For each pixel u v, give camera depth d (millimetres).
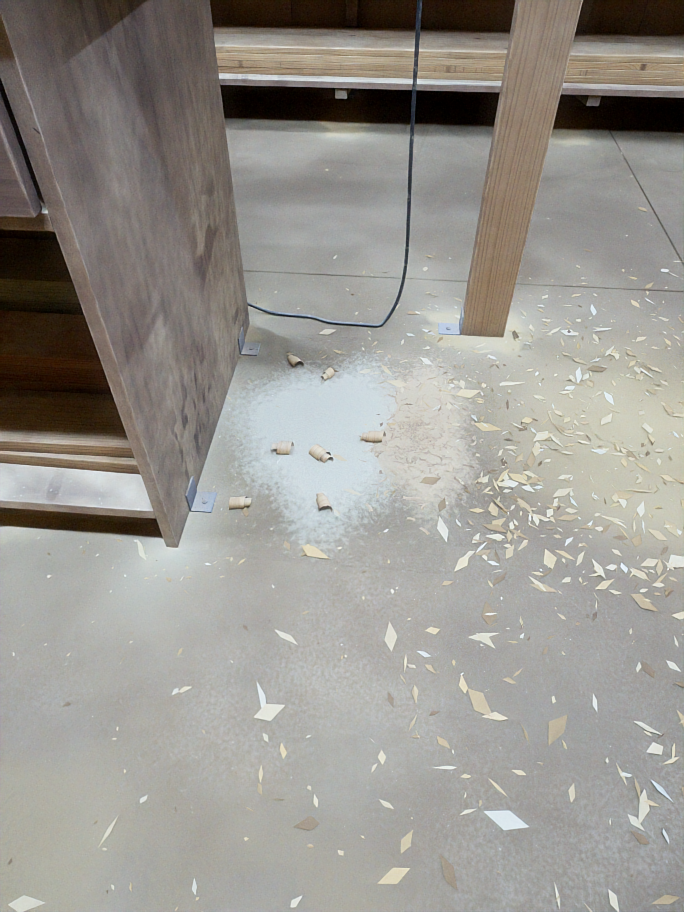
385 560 917
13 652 818
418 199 1726
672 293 1402
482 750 735
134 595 877
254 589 883
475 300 1231
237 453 1065
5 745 740
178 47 798
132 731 750
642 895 638
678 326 1315
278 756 731
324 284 1429
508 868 655
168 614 857
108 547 933
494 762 726
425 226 1619
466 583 890
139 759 729
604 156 1927
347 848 667
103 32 597
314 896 638
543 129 994
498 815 687
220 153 1020
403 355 1249
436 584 889
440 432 1097
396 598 873
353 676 796
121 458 907
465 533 950
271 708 766
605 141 2010
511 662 809
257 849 667
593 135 2044
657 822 683
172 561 916
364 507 983
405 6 2177
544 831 678
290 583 890
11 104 489
